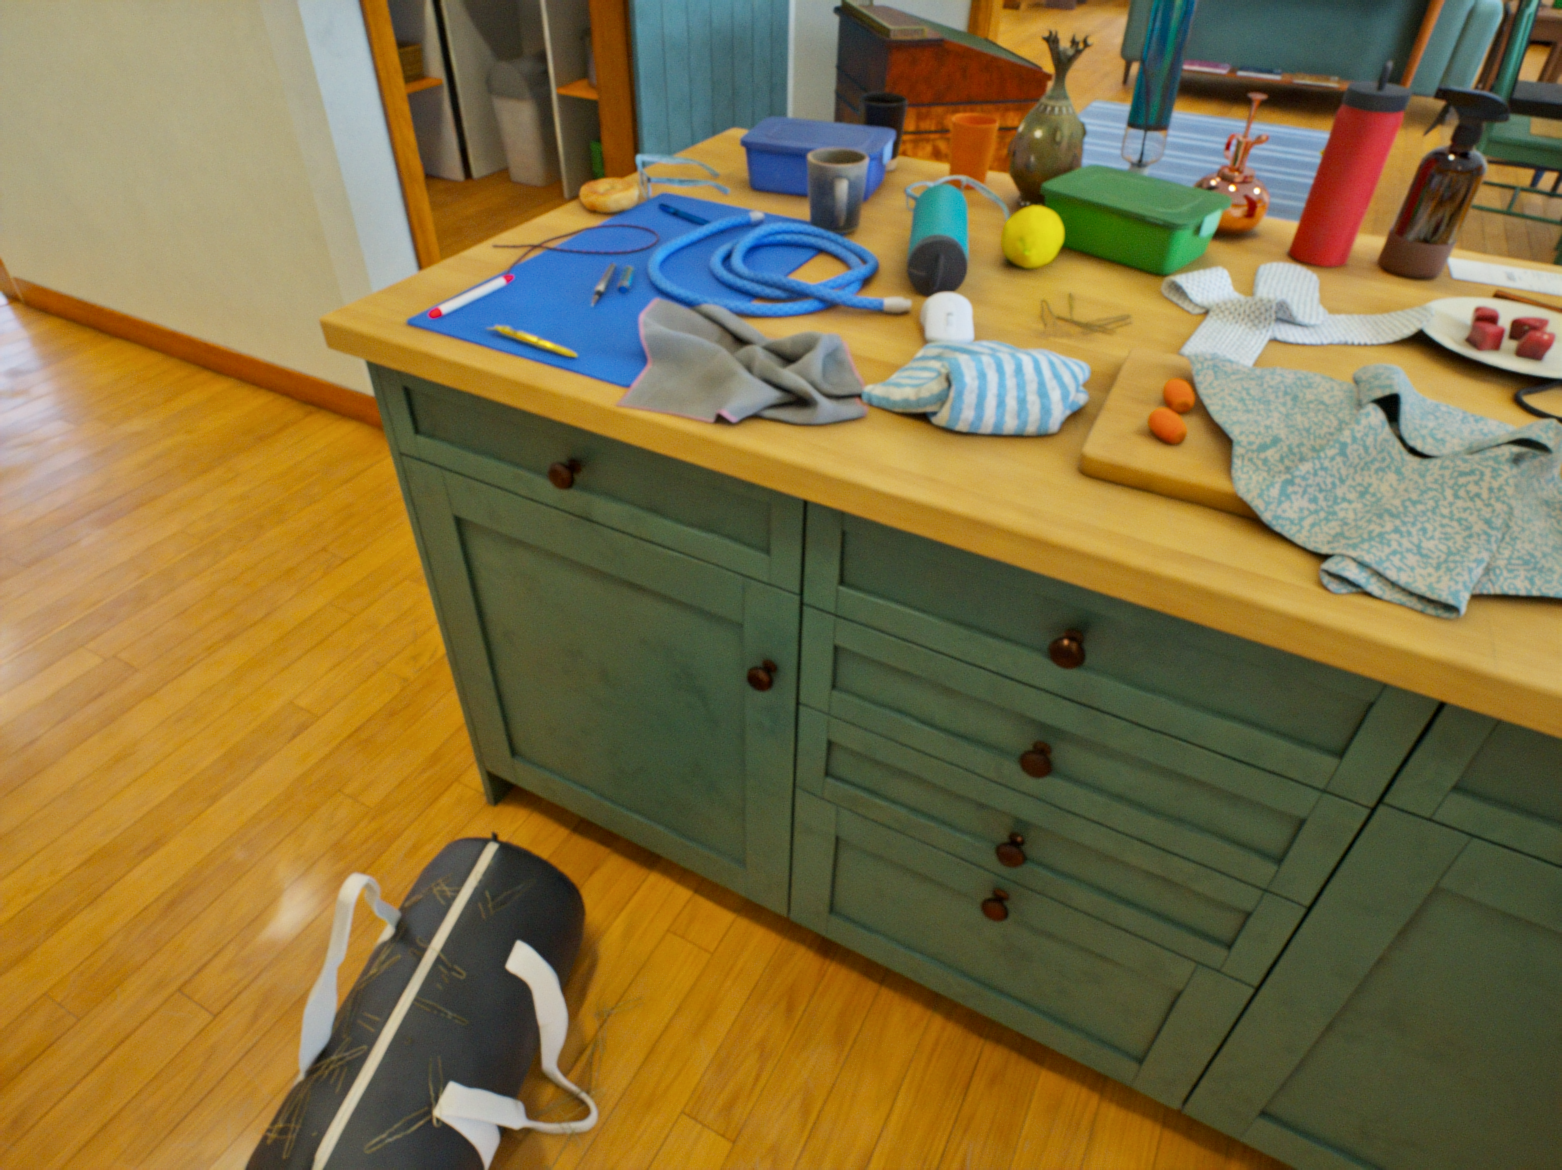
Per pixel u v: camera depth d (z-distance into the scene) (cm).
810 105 390.4
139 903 154.7
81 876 158.3
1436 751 78.2
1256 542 81.1
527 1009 125.7
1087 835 102.9
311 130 218.7
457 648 145.0
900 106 151.0
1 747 178.9
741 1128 130.4
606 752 142.7
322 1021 112.6
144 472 250.0
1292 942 97.4
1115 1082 135.9
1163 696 88.7
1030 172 139.5
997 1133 130.4
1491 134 356.7
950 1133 130.4
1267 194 134.7
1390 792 82.4
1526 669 69.8
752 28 341.8
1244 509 83.4
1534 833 78.2
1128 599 80.6
